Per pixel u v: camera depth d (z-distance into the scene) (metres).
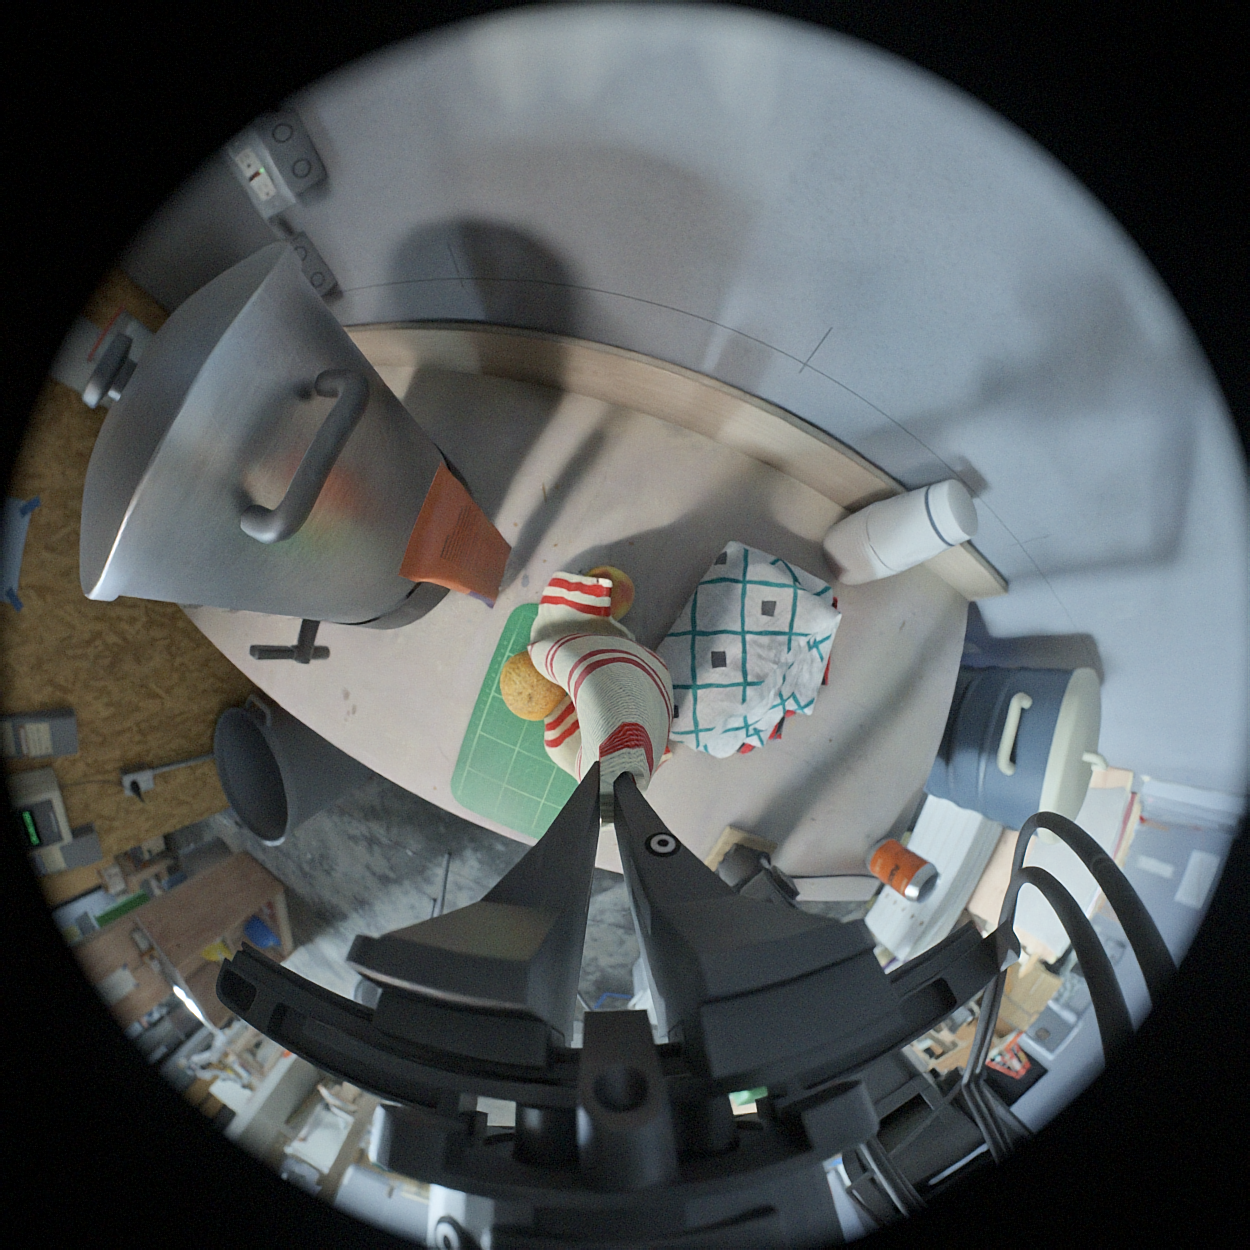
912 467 0.290
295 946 1.022
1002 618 0.430
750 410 0.314
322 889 1.102
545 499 0.373
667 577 0.382
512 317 0.282
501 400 0.375
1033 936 0.559
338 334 0.101
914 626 0.409
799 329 0.206
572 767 0.337
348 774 0.959
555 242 0.174
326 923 1.083
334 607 0.213
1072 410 0.086
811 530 0.399
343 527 0.163
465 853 1.200
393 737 0.349
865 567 0.339
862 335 0.179
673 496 0.386
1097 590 0.193
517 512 0.371
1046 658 0.421
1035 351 0.078
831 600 0.323
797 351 0.231
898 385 0.205
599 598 0.311
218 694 0.610
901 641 0.406
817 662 0.332
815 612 0.306
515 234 0.164
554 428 0.379
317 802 0.767
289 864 1.086
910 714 0.403
